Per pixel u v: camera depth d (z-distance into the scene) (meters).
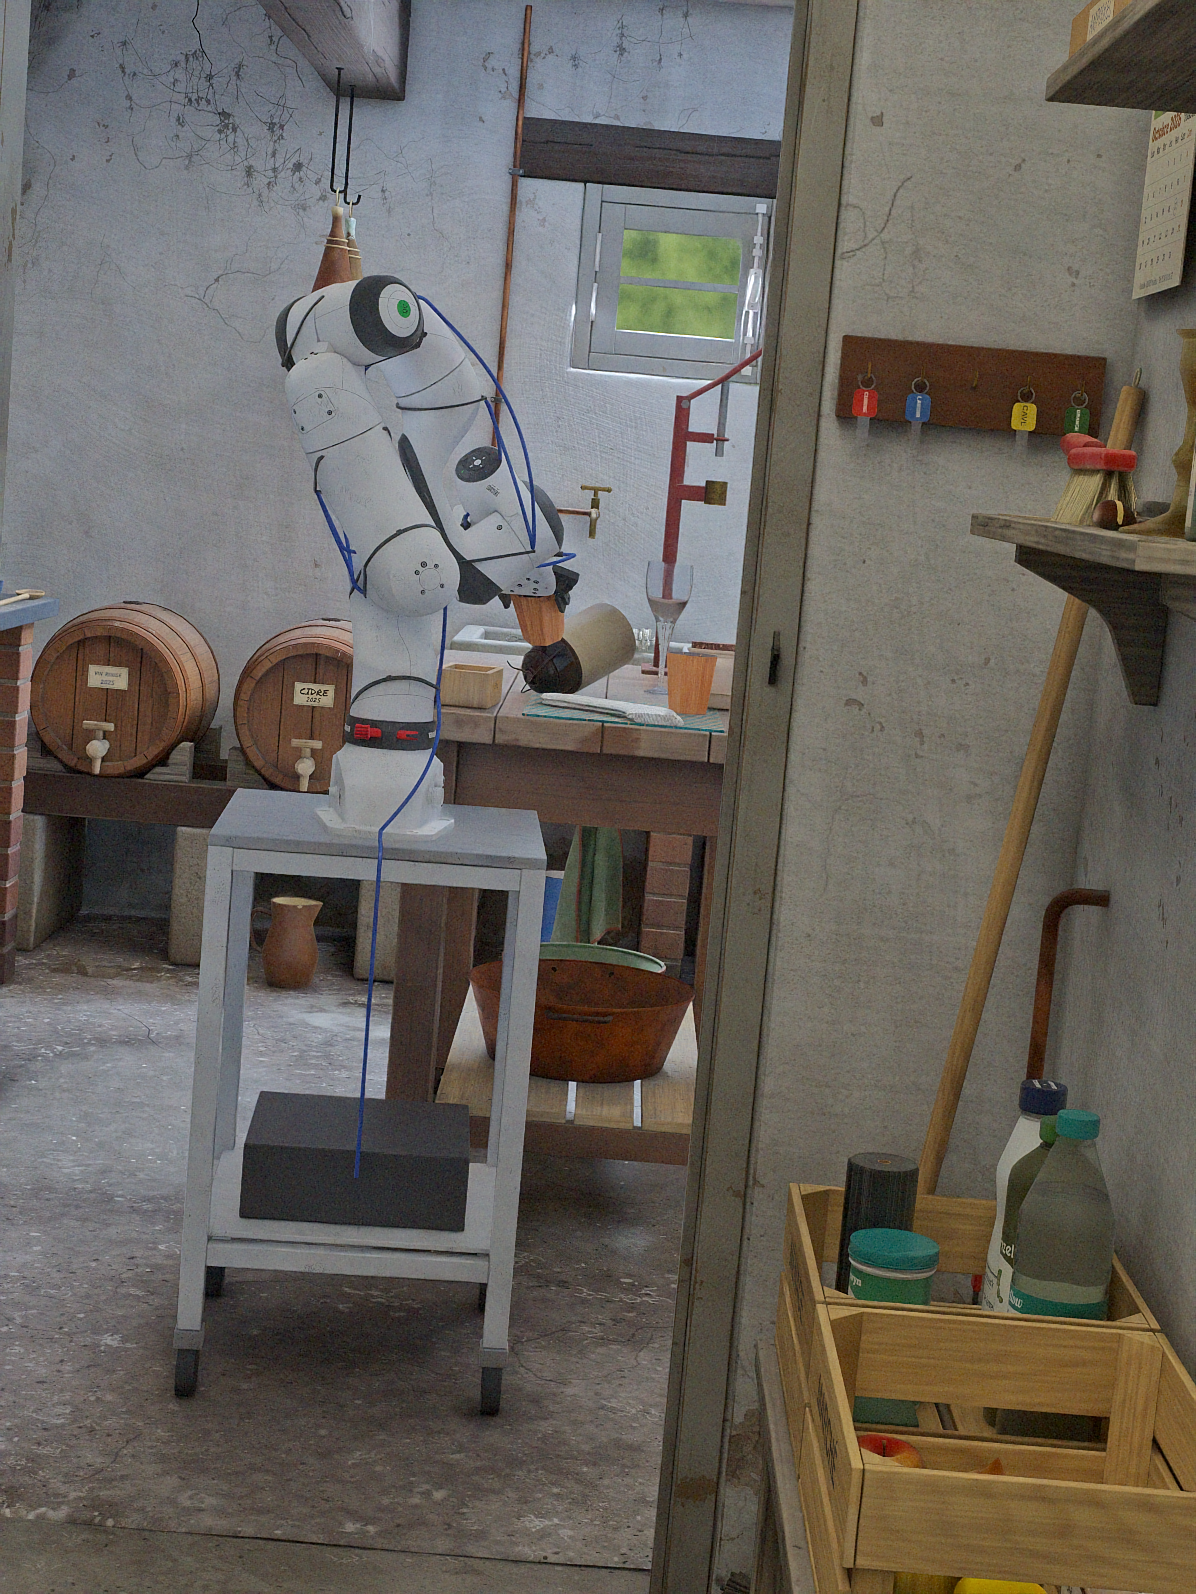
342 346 3.256
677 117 6.154
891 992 2.586
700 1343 2.638
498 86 6.149
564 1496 3.053
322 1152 3.302
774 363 2.562
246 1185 3.302
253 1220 3.303
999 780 2.559
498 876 3.193
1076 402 2.492
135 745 5.784
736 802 2.594
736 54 6.132
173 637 5.842
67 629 5.765
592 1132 3.906
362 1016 5.493
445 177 6.176
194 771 6.211
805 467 2.521
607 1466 3.157
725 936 2.586
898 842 2.567
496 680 3.868
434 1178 3.315
